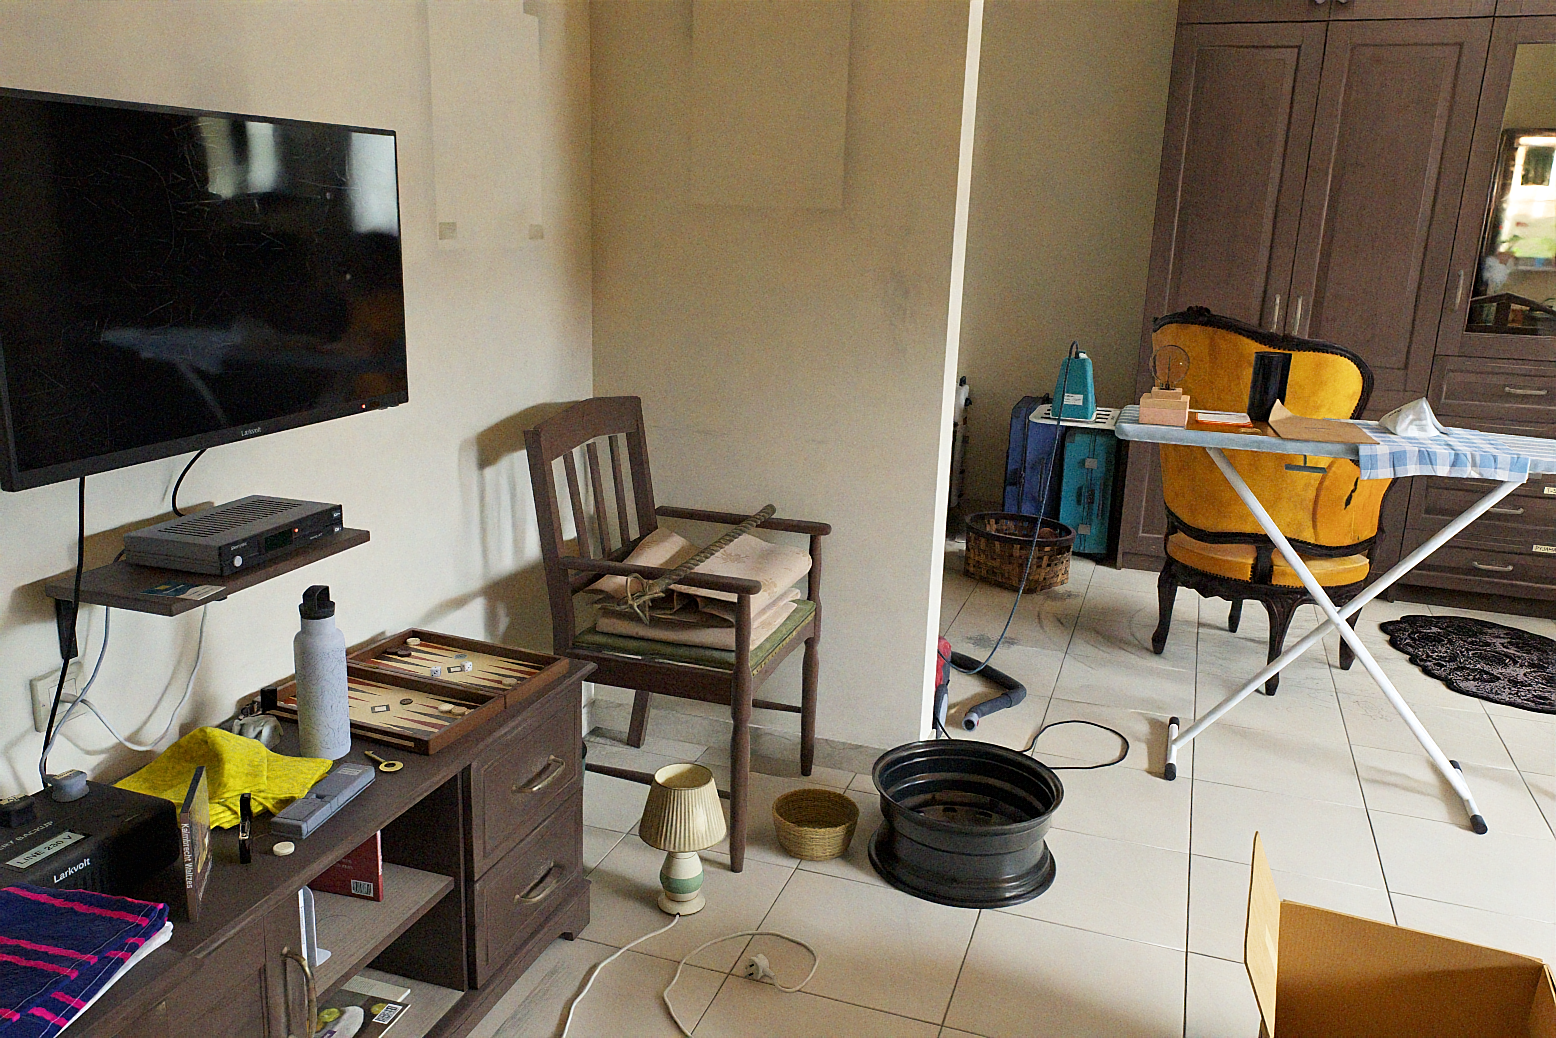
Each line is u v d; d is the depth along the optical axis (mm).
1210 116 4497
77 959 1021
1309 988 2087
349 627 2318
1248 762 3286
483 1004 2089
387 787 1815
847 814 2820
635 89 2926
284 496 2111
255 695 2100
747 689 2548
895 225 2800
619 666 2636
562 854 2329
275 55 1982
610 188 3003
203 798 1534
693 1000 2236
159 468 1851
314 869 1605
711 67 2855
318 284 1814
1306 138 4413
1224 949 2451
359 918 1911
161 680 1901
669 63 2885
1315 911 2055
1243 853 2819
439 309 2476
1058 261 5397
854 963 2359
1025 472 5121
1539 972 1940
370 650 2282
